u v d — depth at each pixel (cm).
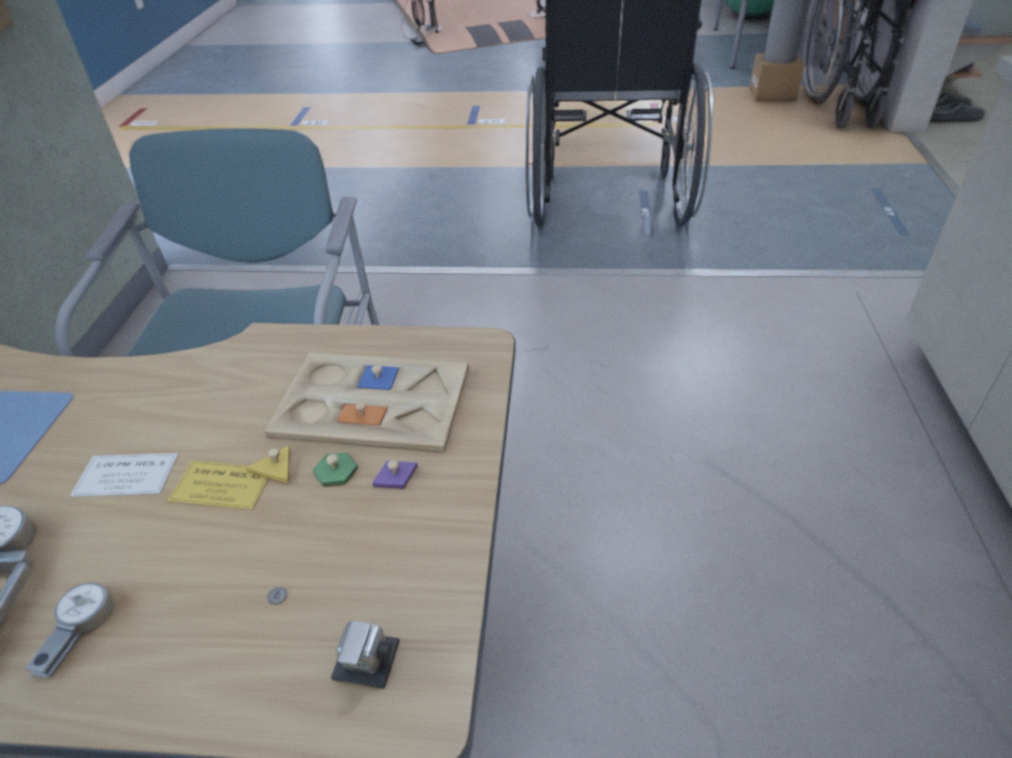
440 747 75.1
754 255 282.4
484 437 108.3
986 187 188.9
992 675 155.1
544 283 274.6
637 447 208.7
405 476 102.0
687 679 157.0
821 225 296.9
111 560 94.7
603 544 184.1
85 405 118.0
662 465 203.2
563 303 264.2
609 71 271.9
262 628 86.2
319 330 130.5
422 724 76.9
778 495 193.4
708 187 326.5
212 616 87.8
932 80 342.7
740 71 434.7
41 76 224.9
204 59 498.7
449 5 557.1
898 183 320.4
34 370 125.5
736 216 305.8
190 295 195.5
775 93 395.5
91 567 94.0
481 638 84.2
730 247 287.6
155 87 459.8
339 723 77.4
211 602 89.3
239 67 482.9
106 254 173.1
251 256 193.2
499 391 115.9
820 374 228.8
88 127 246.5
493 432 109.1
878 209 304.3
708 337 245.4
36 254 224.0
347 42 514.6
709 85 265.1
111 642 85.9
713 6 538.7
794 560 178.1
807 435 209.3
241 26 555.8
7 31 211.6
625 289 269.1
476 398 114.9
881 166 333.4
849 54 402.5
